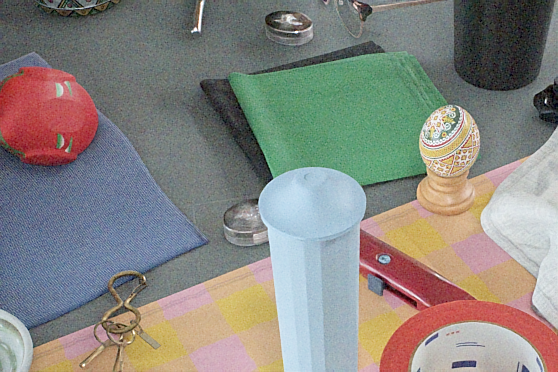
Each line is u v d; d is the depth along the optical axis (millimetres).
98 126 827
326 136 809
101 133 820
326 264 495
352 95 849
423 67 896
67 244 730
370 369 652
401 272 687
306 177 484
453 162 721
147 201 763
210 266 717
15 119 735
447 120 711
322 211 482
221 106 833
